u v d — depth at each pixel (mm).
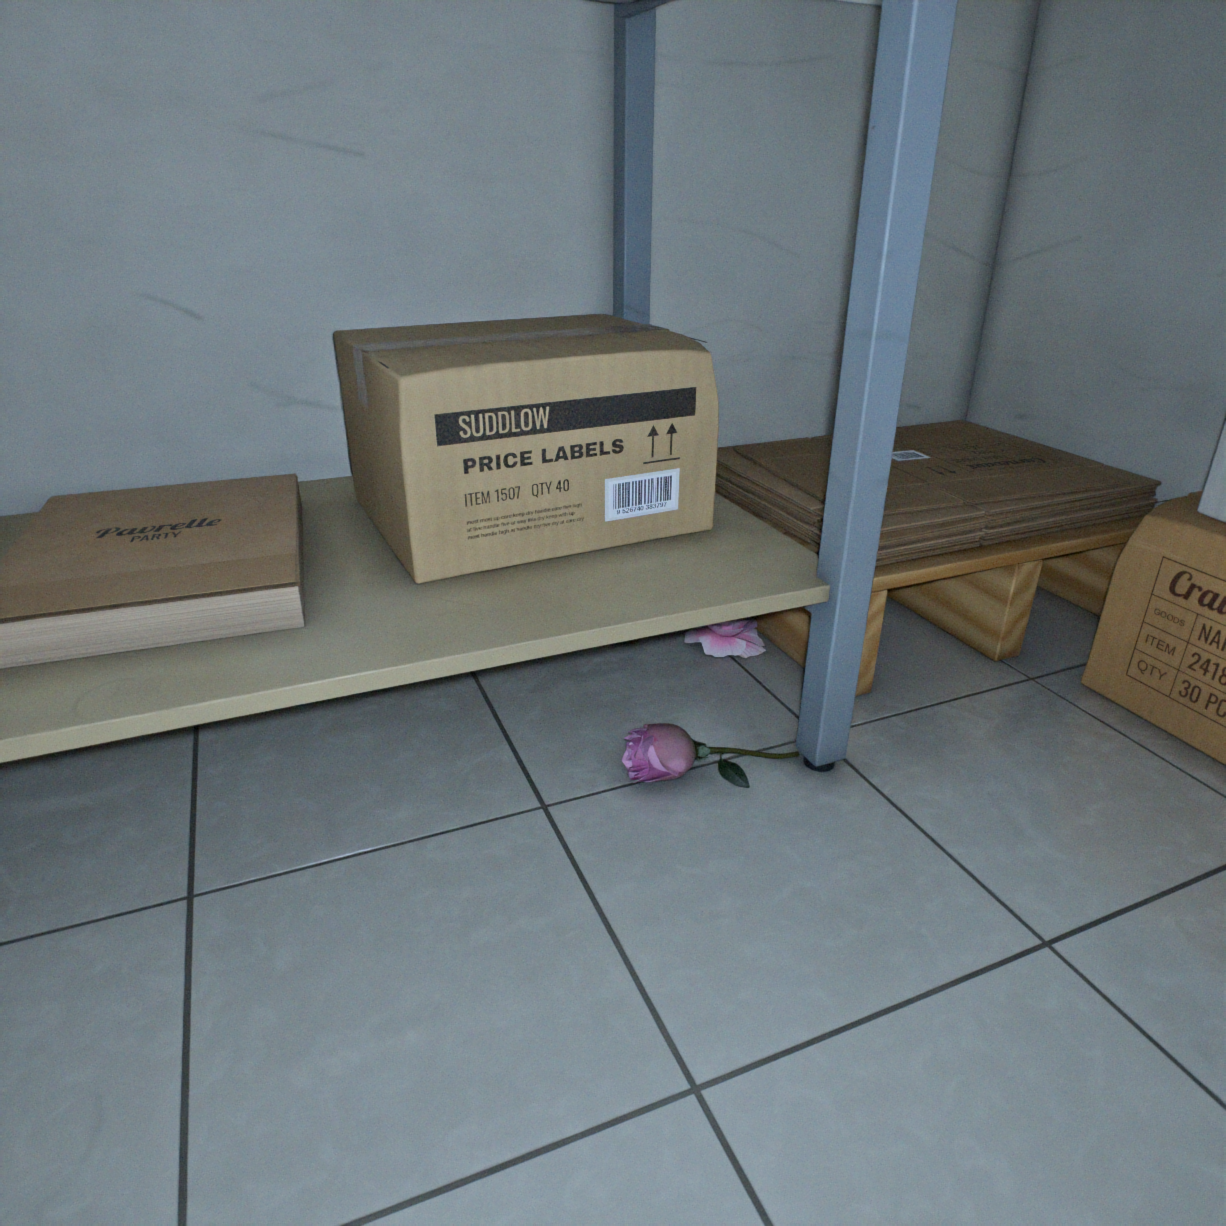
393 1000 648
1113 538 1110
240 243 994
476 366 752
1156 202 1149
